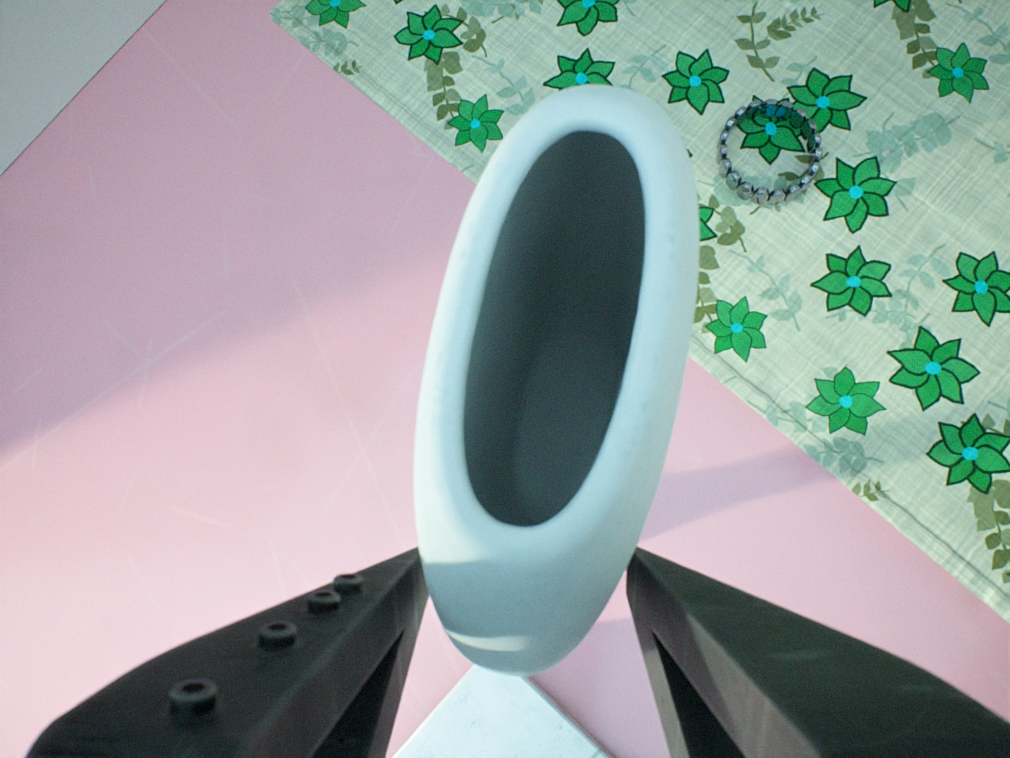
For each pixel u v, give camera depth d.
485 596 0.098
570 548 0.090
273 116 0.589
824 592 0.486
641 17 0.567
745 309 0.521
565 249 0.187
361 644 0.102
